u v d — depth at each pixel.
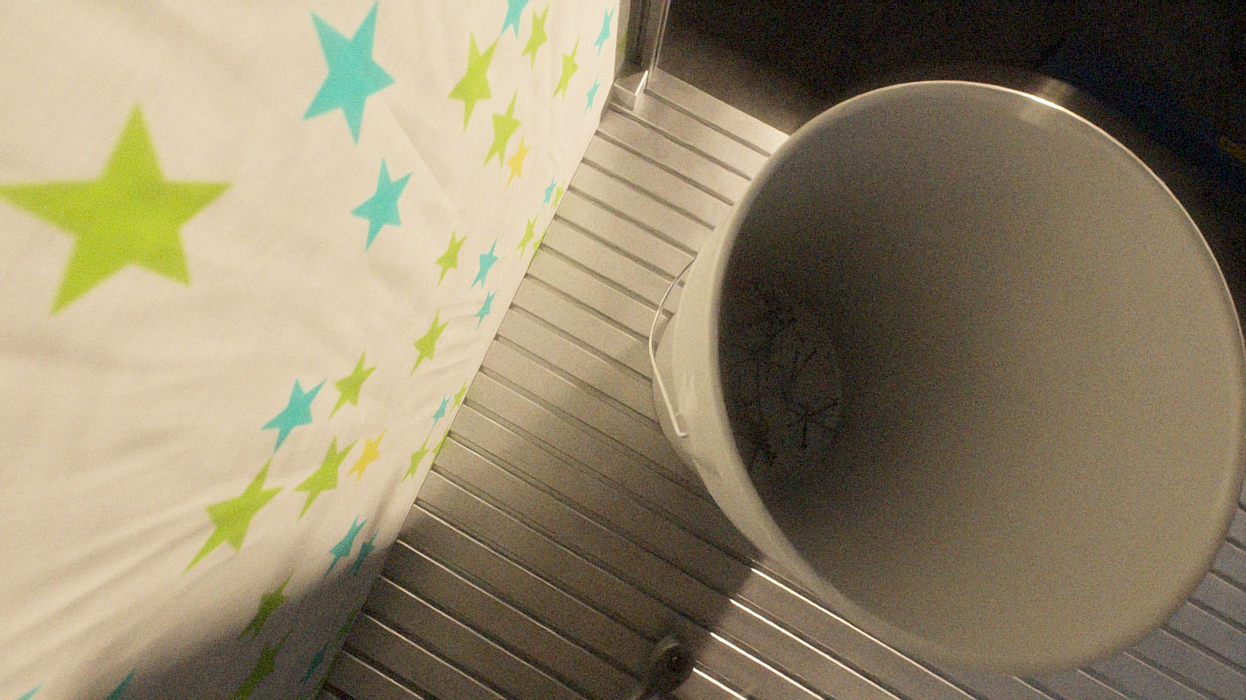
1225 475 0.257
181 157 0.152
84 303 0.145
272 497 0.286
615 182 0.660
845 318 0.580
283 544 0.324
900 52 1.633
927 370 0.474
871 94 0.281
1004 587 0.298
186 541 0.232
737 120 0.677
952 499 0.393
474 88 0.304
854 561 0.364
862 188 0.390
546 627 0.580
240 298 0.198
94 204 0.136
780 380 0.619
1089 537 0.294
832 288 0.563
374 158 0.240
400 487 0.519
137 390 0.173
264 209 0.190
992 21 1.654
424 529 0.592
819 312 0.619
